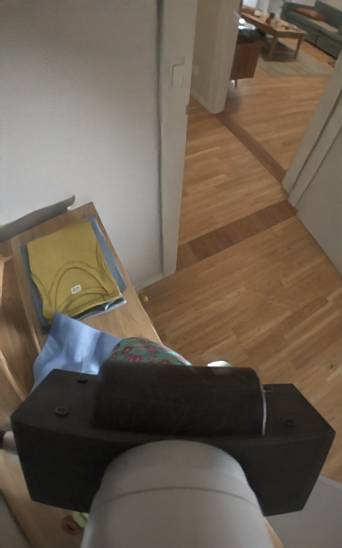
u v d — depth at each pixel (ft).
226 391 0.341
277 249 5.394
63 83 1.413
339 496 1.393
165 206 3.103
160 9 1.235
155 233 3.615
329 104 3.890
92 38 1.243
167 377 0.354
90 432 0.294
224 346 4.511
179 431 0.309
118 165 2.299
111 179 2.401
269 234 5.540
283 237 5.530
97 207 2.620
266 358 4.444
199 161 6.352
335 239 4.953
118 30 1.270
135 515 0.177
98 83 1.542
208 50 5.921
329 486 1.598
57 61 1.263
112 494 0.214
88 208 2.173
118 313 1.812
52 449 0.289
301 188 5.390
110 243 2.040
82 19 1.105
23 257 1.883
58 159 1.906
